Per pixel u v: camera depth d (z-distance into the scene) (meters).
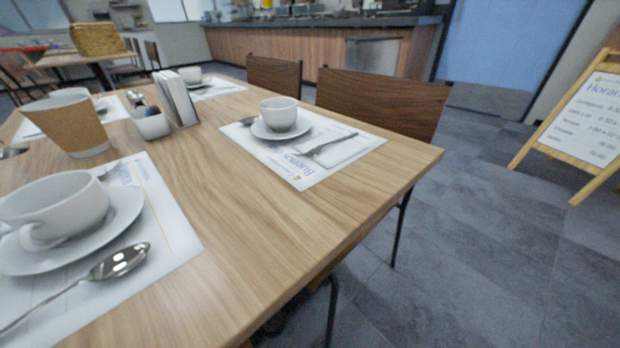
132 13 4.848
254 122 0.528
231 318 0.201
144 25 4.869
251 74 1.197
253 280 0.230
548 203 1.304
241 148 0.468
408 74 2.463
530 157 1.709
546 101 2.036
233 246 0.266
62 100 0.459
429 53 2.585
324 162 0.404
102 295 0.222
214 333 0.192
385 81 0.661
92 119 0.449
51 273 0.245
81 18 4.401
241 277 0.233
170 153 0.462
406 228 1.192
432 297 0.898
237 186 0.361
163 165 0.424
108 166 0.427
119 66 3.444
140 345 0.187
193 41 5.814
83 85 4.442
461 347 0.761
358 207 0.312
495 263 1.008
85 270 0.246
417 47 2.347
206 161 0.430
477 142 1.934
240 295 0.218
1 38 3.895
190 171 0.403
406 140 0.470
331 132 0.508
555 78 1.936
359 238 0.623
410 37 2.200
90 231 0.275
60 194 0.285
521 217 1.223
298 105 0.685
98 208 0.266
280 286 0.224
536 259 1.016
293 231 0.281
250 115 0.629
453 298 0.892
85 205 0.252
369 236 1.156
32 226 0.218
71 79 4.538
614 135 1.141
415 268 1.002
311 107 0.665
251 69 1.183
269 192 0.346
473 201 1.339
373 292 0.923
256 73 1.169
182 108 0.559
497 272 0.973
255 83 1.202
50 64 1.758
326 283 0.951
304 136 0.504
